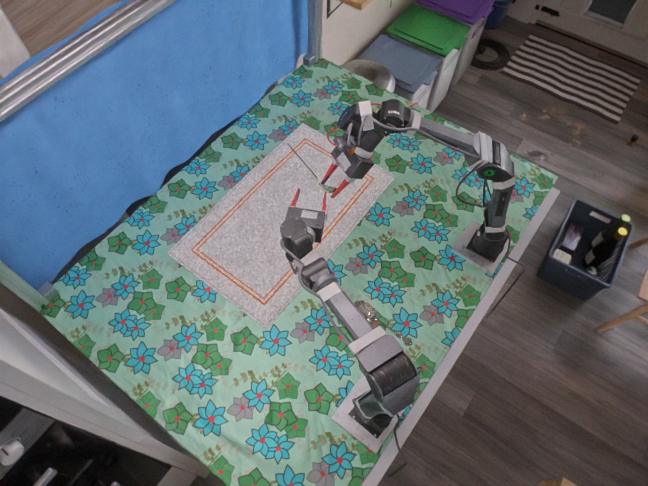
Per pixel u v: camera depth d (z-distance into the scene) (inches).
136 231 61.41
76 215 56.24
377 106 72.16
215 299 56.63
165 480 60.75
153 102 56.67
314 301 56.43
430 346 53.62
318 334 54.42
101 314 55.75
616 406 82.26
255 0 61.45
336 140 44.20
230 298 56.51
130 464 48.60
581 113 117.05
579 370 85.49
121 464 46.74
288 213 44.54
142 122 57.19
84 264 59.06
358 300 55.54
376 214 62.46
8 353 29.80
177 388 51.46
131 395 51.10
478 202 63.32
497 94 120.37
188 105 61.82
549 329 89.41
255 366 52.63
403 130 42.27
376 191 64.10
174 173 108.39
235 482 46.85
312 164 66.45
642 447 78.85
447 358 53.04
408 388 35.01
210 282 57.56
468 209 62.77
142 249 60.08
